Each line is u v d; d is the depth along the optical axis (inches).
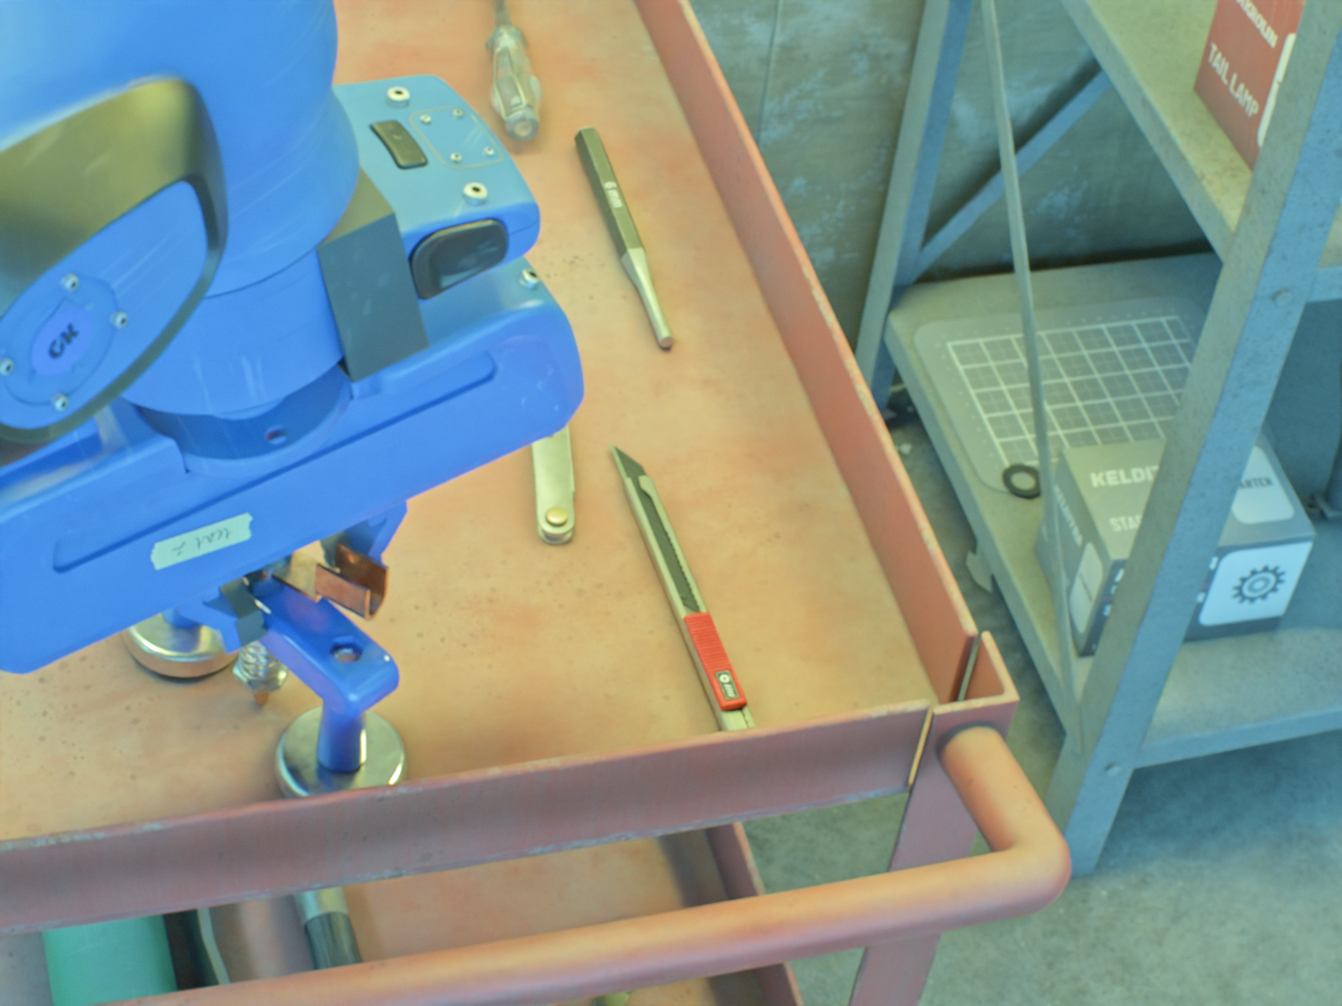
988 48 65.04
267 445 28.33
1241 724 66.38
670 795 33.07
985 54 72.07
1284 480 67.11
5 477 27.76
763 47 69.75
